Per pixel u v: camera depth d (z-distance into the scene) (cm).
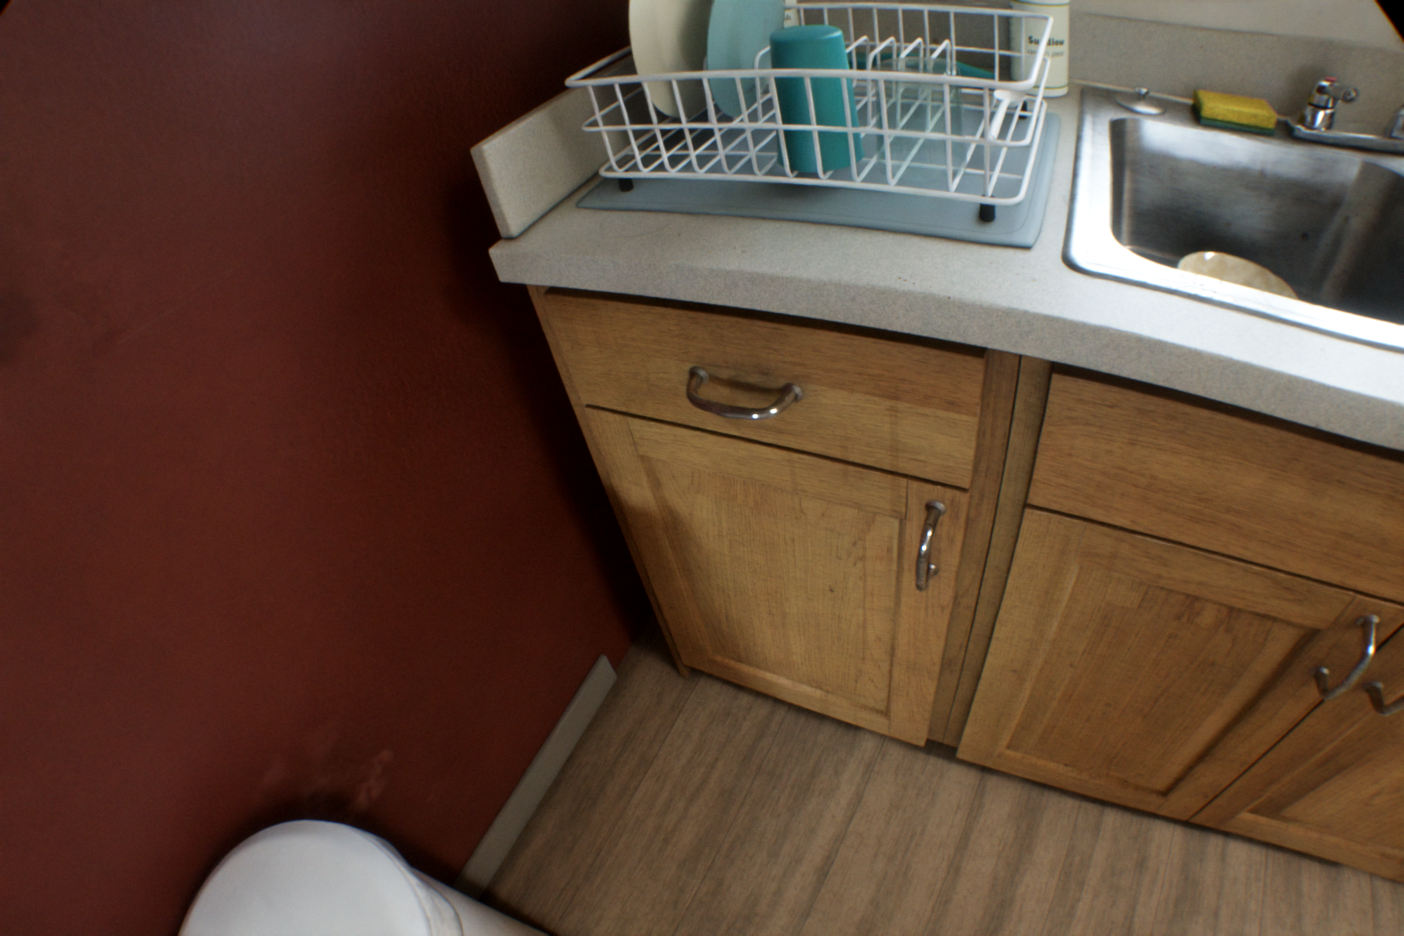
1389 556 42.0
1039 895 93.7
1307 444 40.7
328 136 59.5
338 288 66.3
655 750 124.6
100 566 49.0
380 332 72.7
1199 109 64.7
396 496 80.3
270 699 68.6
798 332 58.9
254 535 63.9
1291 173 61.3
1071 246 48.9
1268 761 67.0
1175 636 61.8
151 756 55.4
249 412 60.6
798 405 65.1
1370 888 78.4
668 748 124.4
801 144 57.3
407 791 91.2
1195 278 44.3
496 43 73.9
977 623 79.2
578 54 86.6
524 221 66.3
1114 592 62.6
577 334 72.3
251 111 51.2
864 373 58.7
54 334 41.6
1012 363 53.0
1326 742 59.6
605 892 107.9
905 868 102.1
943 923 94.6
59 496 44.6
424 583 87.4
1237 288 42.9
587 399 79.8
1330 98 56.0
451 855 102.5
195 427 55.6
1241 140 62.4
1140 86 68.1
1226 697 63.9
